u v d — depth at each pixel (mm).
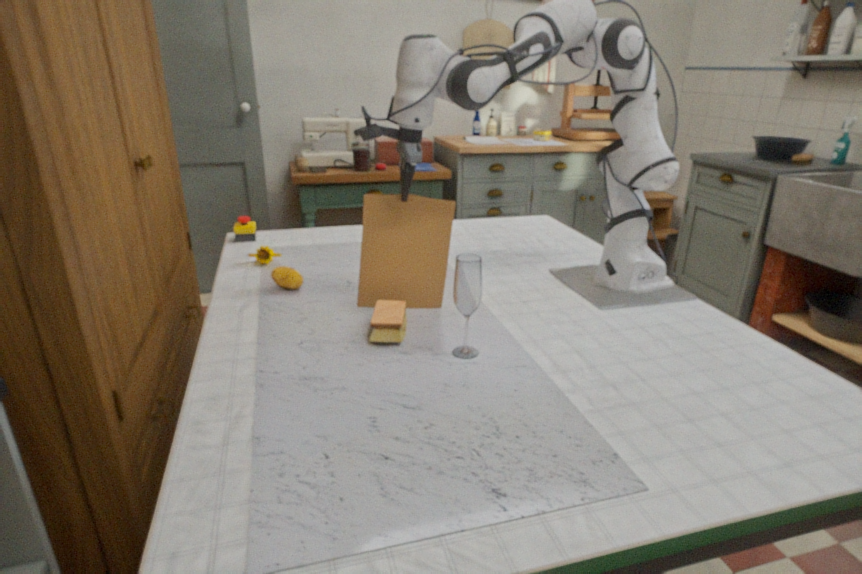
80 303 1002
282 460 853
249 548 696
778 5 3240
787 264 2716
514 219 2271
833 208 2378
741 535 780
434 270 1354
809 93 3100
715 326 1353
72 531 1154
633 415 992
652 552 734
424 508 767
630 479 832
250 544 702
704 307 1462
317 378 1079
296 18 3142
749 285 2899
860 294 2934
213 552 692
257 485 801
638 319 1380
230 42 2906
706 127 3859
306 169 3045
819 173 2703
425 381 1079
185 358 1917
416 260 1334
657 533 738
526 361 1162
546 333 1294
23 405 1027
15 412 1028
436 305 1397
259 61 3168
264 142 3341
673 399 1044
